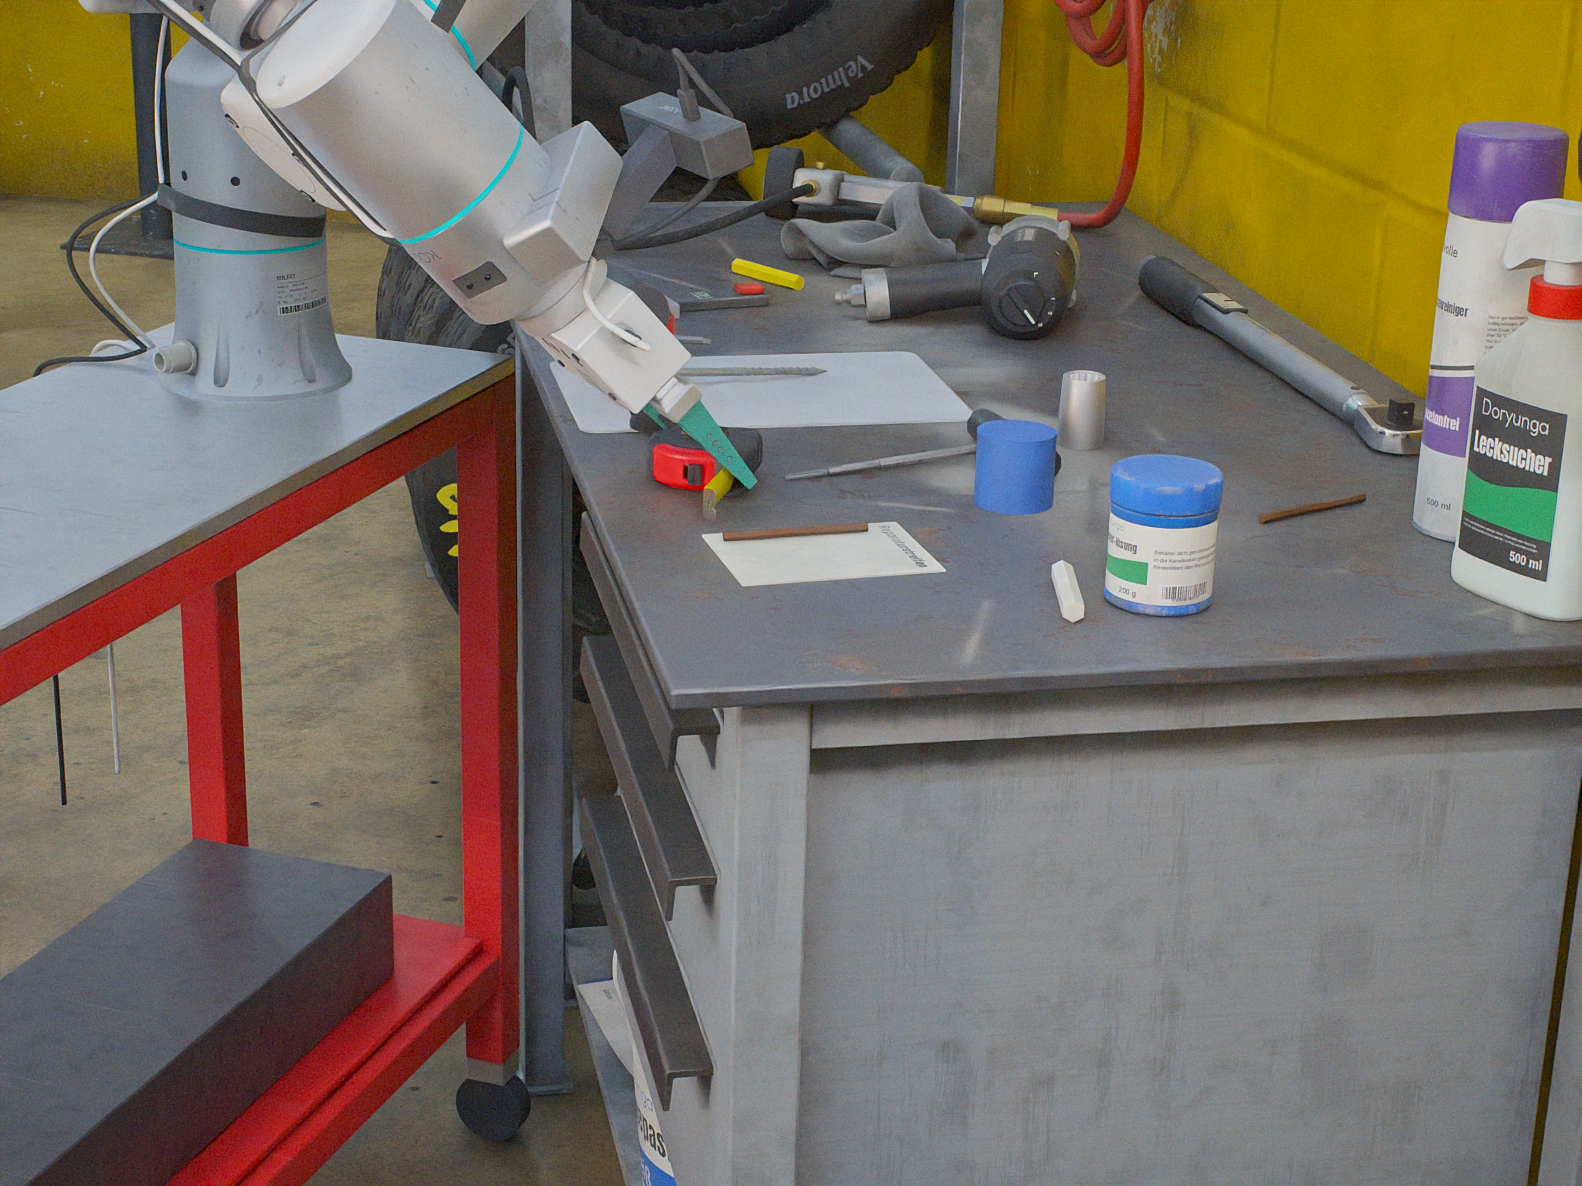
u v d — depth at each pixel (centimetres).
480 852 249.4
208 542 192.2
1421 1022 159.3
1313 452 178.0
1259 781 151.6
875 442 177.5
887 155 272.8
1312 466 174.9
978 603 148.2
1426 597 151.2
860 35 286.3
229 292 218.7
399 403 220.9
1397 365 198.4
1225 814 151.9
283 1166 216.8
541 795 258.7
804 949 149.4
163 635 387.7
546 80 253.8
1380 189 200.2
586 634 329.3
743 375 191.7
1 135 676.4
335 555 423.1
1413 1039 159.6
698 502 164.1
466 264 152.7
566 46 253.1
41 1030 213.8
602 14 304.7
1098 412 176.5
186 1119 213.1
